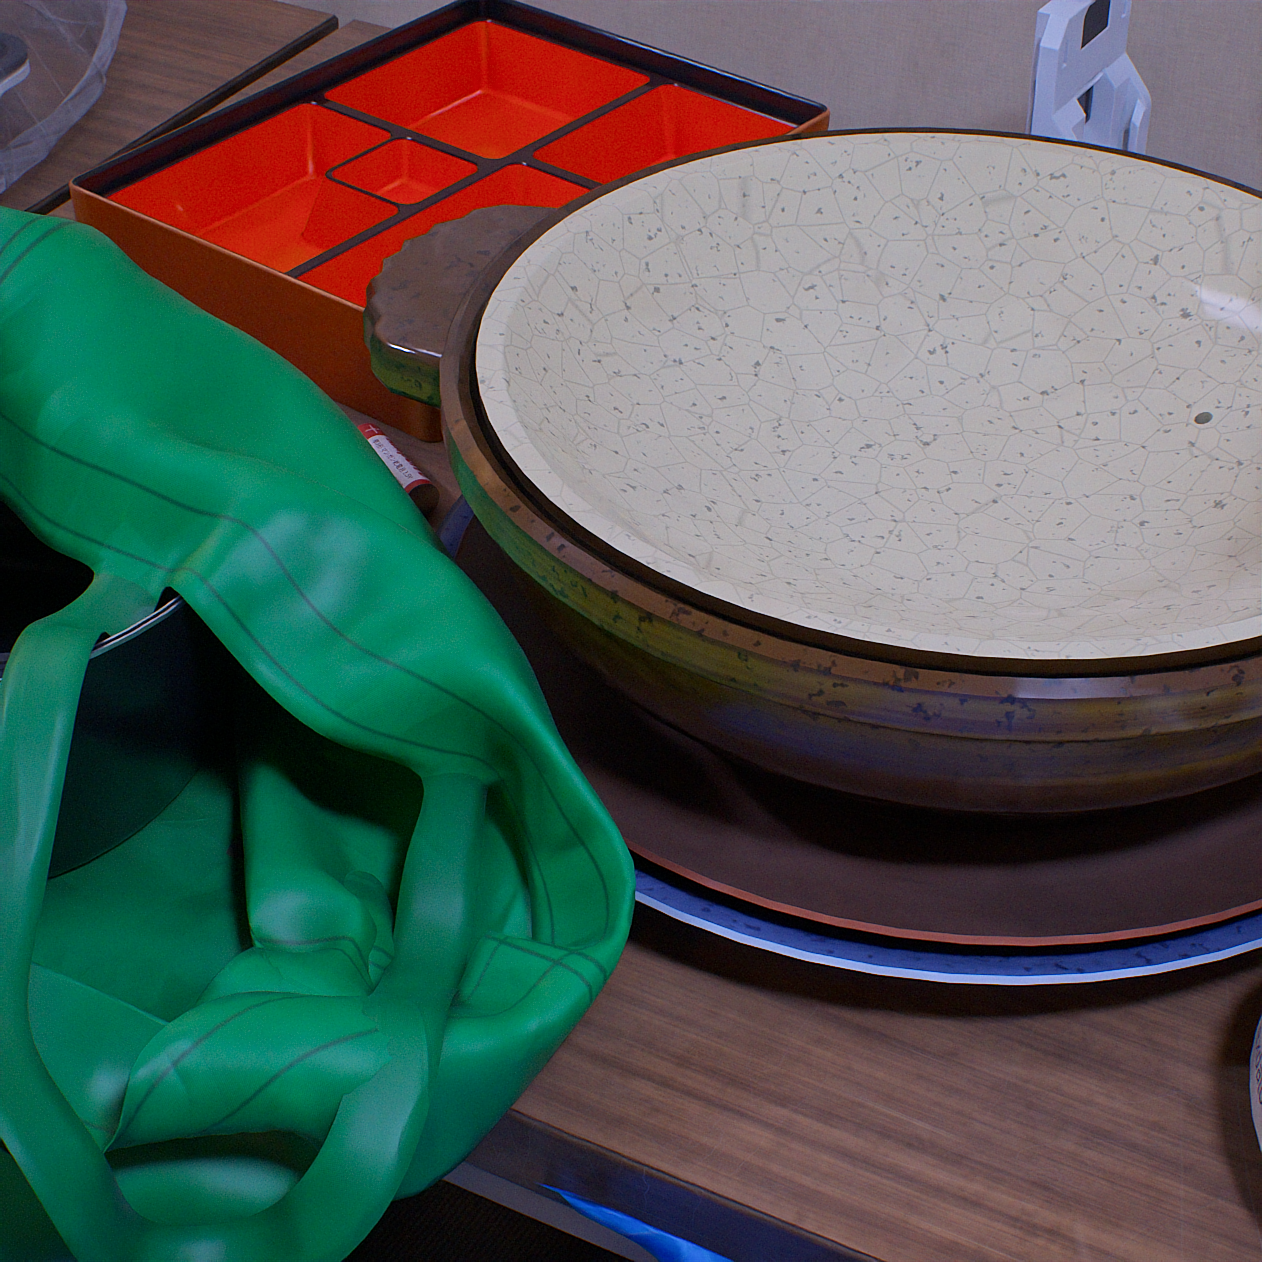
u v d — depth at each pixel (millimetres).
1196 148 1295
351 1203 735
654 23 1407
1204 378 952
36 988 760
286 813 849
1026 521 906
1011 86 1326
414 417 1079
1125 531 900
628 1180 781
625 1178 781
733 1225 768
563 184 1184
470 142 1283
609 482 870
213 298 1124
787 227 997
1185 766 789
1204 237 983
